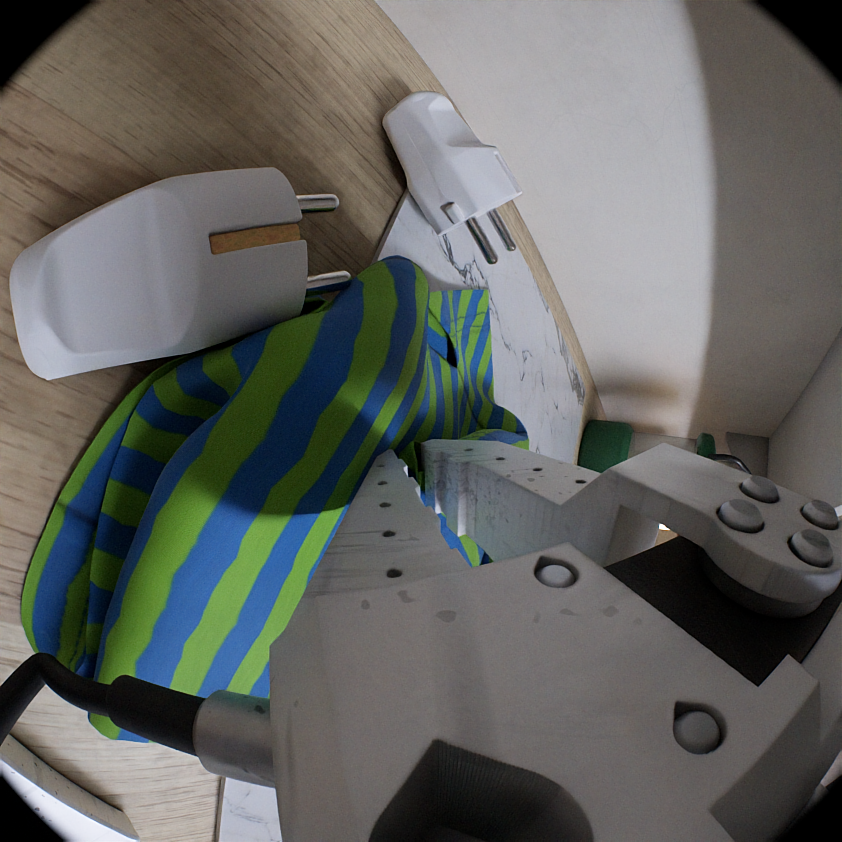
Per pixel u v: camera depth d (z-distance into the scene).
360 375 0.070
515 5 0.087
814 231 0.119
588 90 0.120
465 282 0.169
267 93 0.078
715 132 0.108
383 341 0.075
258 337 0.059
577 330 0.333
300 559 0.077
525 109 0.144
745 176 0.120
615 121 0.131
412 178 0.116
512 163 0.182
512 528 0.071
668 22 0.068
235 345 0.060
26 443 0.050
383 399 0.080
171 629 0.055
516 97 0.138
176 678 0.056
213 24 0.055
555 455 0.307
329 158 0.102
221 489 0.057
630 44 0.087
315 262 0.107
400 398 0.088
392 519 0.060
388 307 0.079
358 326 0.071
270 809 0.099
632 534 0.052
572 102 0.130
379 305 0.078
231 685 0.068
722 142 0.111
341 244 0.113
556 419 0.298
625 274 0.238
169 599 0.055
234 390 0.064
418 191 0.119
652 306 0.259
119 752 0.059
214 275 0.051
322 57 0.088
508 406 0.219
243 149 0.079
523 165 0.181
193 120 0.065
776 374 0.256
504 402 0.214
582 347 0.358
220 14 0.054
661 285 0.232
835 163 0.075
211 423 0.055
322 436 0.067
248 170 0.055
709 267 0.194
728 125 0.100
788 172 0.100
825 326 0.173
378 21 0.100
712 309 0.229
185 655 0.058
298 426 0.062
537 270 0.246
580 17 0.084
